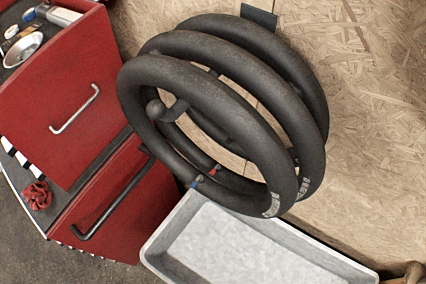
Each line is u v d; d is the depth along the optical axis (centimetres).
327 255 73.7
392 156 38.3
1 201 147.8
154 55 30.6
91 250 76.2
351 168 47.9
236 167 81.3
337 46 32.0
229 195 49.5
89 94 52.0
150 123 50.6
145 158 81.0
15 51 42.2
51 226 54.2
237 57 29.6
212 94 26.7
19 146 39.9
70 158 55.2
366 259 73.9
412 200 41.1
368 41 28.2
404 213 45.3
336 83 36.7
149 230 115.0
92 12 41.5
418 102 28.3
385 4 22.9
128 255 107.5
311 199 67.2
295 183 31.2
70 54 42.2
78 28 40.7
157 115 26.0
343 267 74.0
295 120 30.3
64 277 124.3
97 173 63.2
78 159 58.0
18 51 42.9
